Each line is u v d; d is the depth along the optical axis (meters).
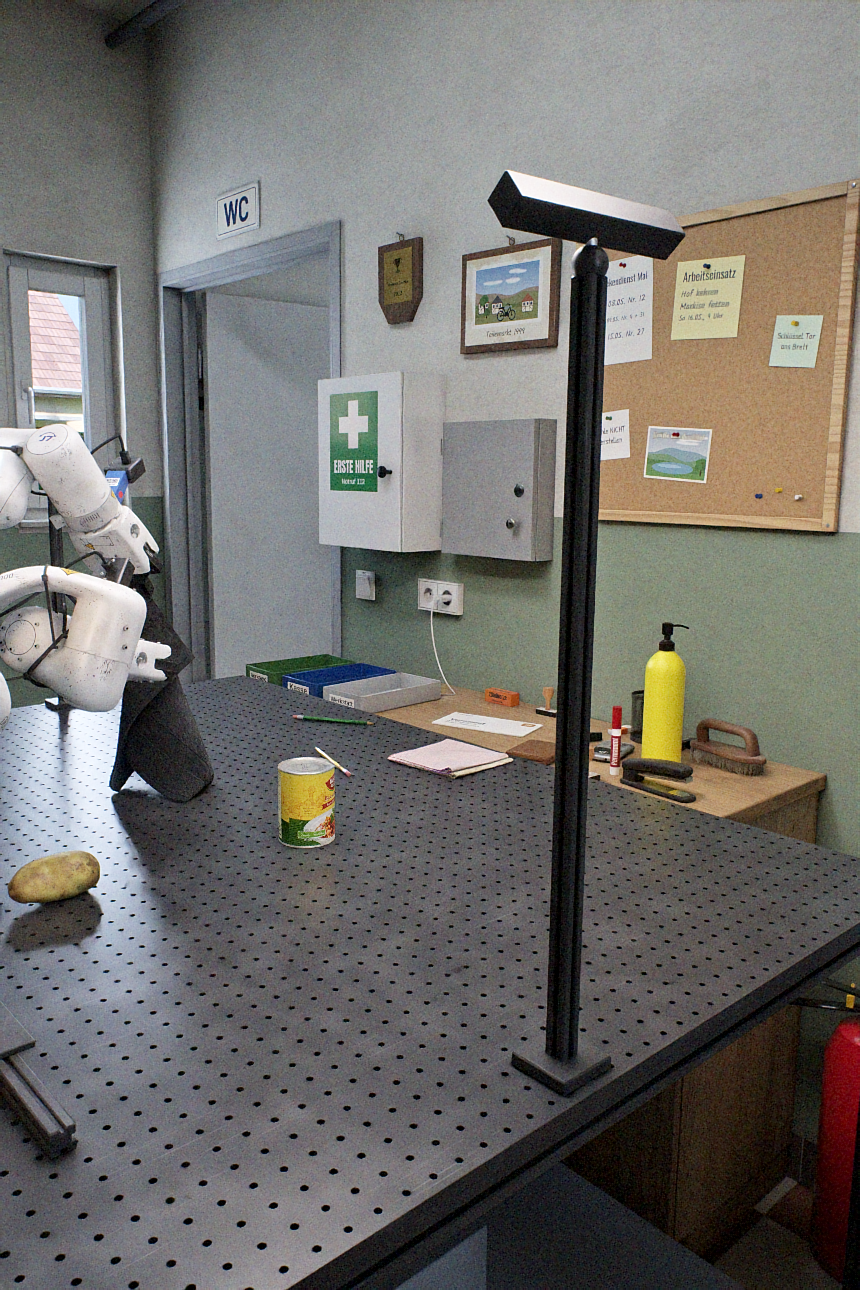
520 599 2.382
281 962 0.999
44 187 3.254
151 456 3.627
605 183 2.081
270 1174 0.698
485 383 2.395
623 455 2.101
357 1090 0.794
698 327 1.939
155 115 3.422
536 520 2.242
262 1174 0.698
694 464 1.976
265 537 3.853
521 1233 1.538
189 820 1.402
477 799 1.506
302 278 3.961
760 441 1.868
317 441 3.948
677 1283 1.446
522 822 1.413
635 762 1.745
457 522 2.407
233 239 3.142
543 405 2.267
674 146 1.952
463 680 2.559
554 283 2.185
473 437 2.338
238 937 1.052
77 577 1.057
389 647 2.770
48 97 3.227
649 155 1.996
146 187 3.484
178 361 3.573
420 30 2.436
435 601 2.577
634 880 1.211
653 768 1.712
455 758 1.691
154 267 3.535
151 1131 0.747
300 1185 0.688
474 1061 0.835
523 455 2.227
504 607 2.424
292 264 3.044
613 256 2.070
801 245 1.771
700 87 1.898
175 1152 0.719
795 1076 1.954
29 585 1.042
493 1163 0.720
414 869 1.238
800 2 1.741
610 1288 1.436
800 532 1.840
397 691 2.312
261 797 1.504
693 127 1.918
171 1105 0.773
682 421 1.988
